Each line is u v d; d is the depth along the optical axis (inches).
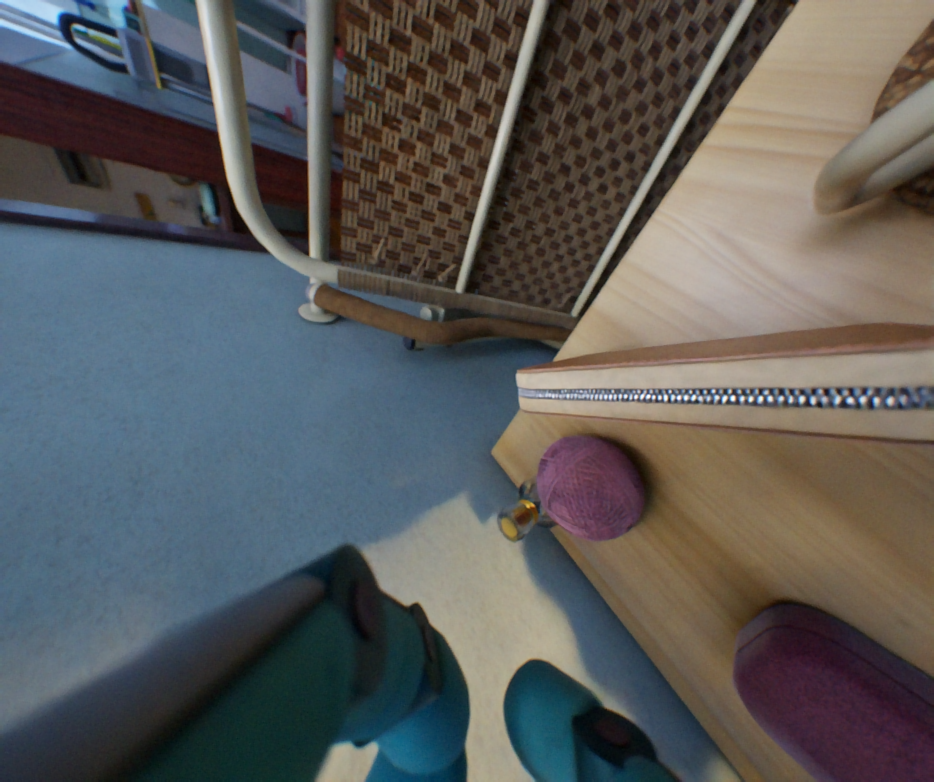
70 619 5.37
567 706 2.54
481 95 10.46
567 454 6.92
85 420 7.95
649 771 1.98
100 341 9.95
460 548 8.93
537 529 10.43
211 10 7.34
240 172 9.42
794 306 4.98
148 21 52.18
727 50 11.36
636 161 13.66
